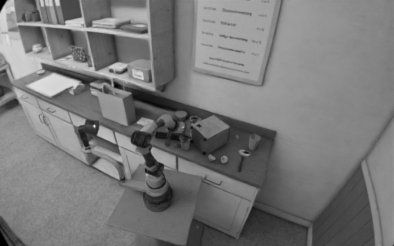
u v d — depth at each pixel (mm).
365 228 945
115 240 1624
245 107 1430
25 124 2785
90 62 1600
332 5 899
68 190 1974
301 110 1265
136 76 1424
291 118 1324
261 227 1807
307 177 1521
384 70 933
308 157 1424
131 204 1115
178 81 1561
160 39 1233
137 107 1715
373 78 980
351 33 924
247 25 1117
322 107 1194
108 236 1645
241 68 1271
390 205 813
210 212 1563
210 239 1699
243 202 1306
